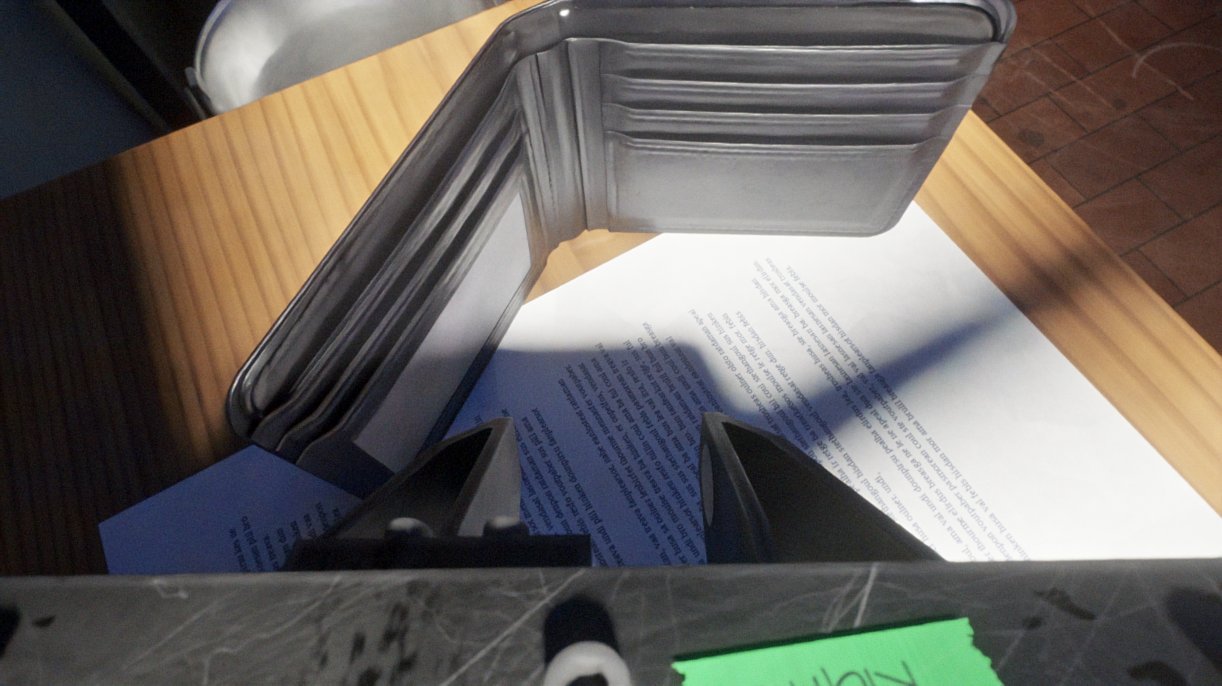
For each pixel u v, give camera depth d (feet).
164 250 0.807
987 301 0.720
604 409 0.691
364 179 0.837
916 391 0.682
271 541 0.652
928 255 0.747
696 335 0.721
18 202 0.850
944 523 0.626
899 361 0.696
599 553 0.631
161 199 0.840
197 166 0.860
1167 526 0.615
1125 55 4.626
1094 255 0.739
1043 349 0.693
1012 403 0.671
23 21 2.183
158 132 2.952
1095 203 4.139
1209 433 0.651
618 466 0.665
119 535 0.662
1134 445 0.647
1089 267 0.733
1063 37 4.725
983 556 0.612
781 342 0.712
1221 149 4.258
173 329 0.760
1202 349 0.687
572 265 0.769
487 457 0.307
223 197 0.836
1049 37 4.732
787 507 0.326
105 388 0.733
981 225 0.763
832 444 0.663
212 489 0.677
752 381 0.695
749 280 0.745
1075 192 4.180
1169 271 3.918
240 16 1.964
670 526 0.638
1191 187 4.151
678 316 0.731
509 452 0.351
